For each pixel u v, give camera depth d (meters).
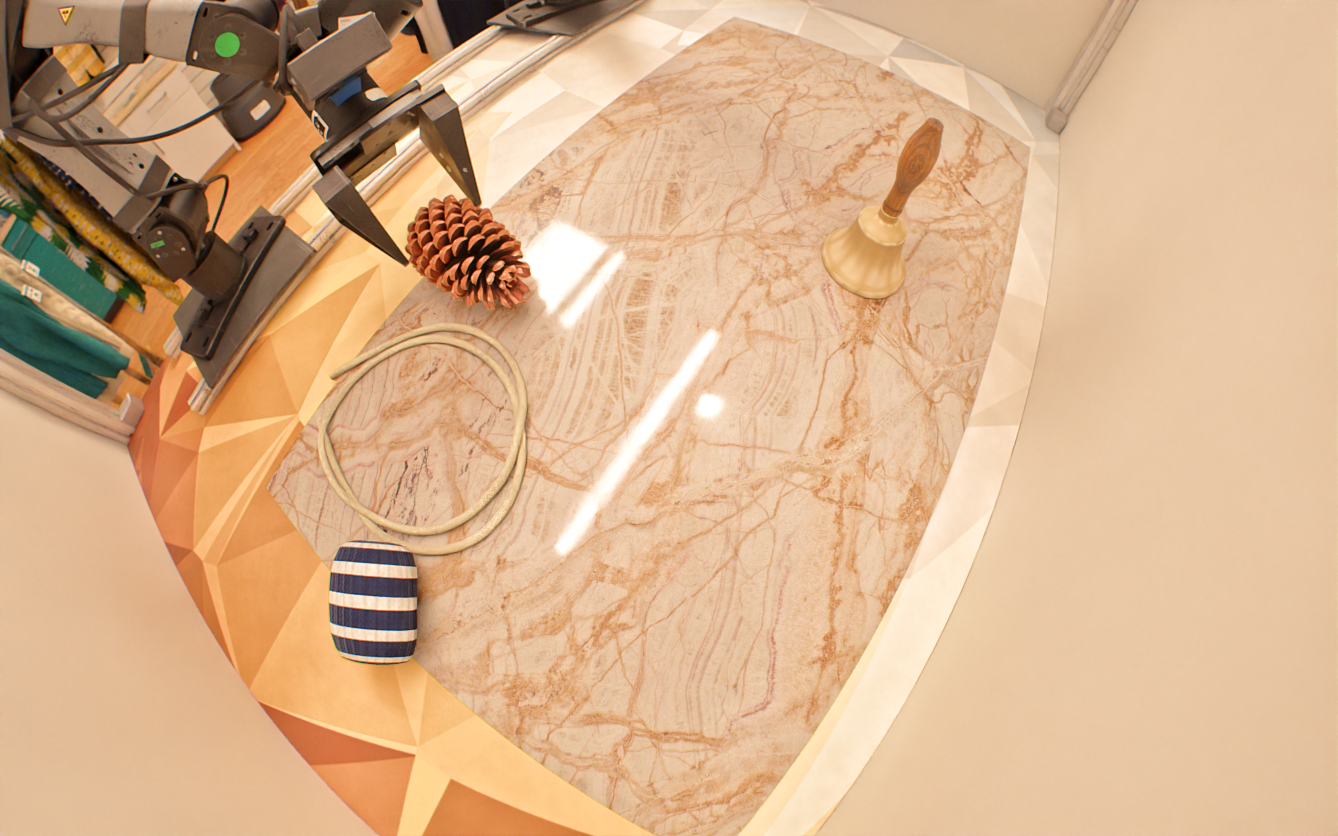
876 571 0.299
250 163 1.707
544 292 0.387
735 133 0.455
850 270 0.369
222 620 0.287
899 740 0.239
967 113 0.484
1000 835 0.115
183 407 0.366
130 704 0.141
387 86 1.802
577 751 0.262
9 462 0.139
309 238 0.409
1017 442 0.324
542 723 0.269
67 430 0.248
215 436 0.352
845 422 0.339
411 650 0.260
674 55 0.524
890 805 0.197
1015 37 0.446
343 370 0.363
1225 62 0.112
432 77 0.525
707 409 0.345
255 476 0.336
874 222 0.334
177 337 0.381
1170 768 0.065
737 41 0.536
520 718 0.270
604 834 0.240
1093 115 0.370
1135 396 0.194
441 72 0.532
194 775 0.146
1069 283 0.337
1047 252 0.400
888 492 0.319
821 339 0.363
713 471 0.329
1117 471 0.187
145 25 0.117
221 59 0.180
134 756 0.113
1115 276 0.257
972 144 0.459
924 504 0.314
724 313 0.374
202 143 1.528
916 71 0.522
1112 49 0.328
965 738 0.185
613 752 0.262
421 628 0.292
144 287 1.471
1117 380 0.218
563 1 0.534
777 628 0.289
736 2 0.594
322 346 0.381
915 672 0.273
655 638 0.290
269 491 0.329
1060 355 0.310
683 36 0.546
